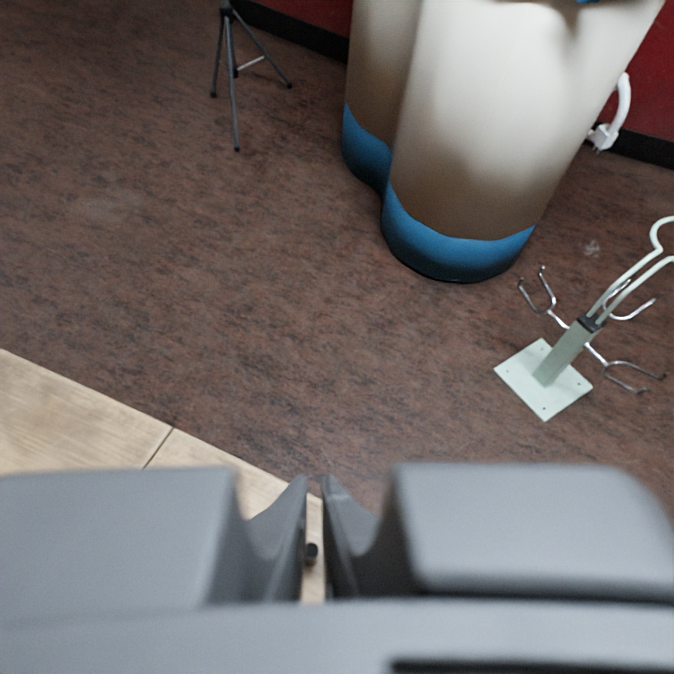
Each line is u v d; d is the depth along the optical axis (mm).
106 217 1854
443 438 1537
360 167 1992
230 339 1649
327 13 2278
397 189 1697
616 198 2086
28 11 2353
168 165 2002
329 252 1857
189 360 1602
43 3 2389
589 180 2128
